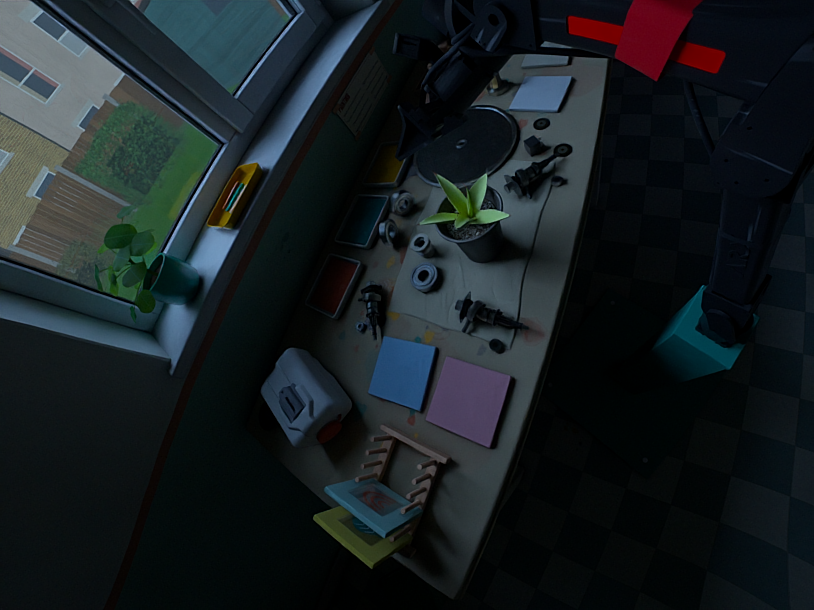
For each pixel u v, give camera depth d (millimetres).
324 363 677
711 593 701
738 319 310
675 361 515
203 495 663
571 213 528
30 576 394
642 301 1136
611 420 1037
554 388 1177
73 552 434
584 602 846
